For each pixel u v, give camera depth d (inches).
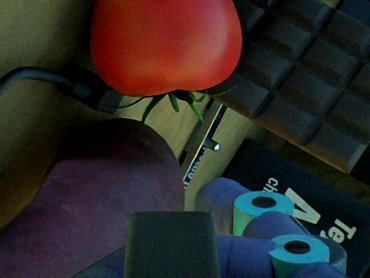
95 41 15.26
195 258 5.80
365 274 27.40
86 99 16.23
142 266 5.70
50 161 17.73
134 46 14.85
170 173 16.34
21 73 14.39
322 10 17.79
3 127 15.49
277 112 16.76
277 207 9.85
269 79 17.12
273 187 28.48
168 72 14.99
